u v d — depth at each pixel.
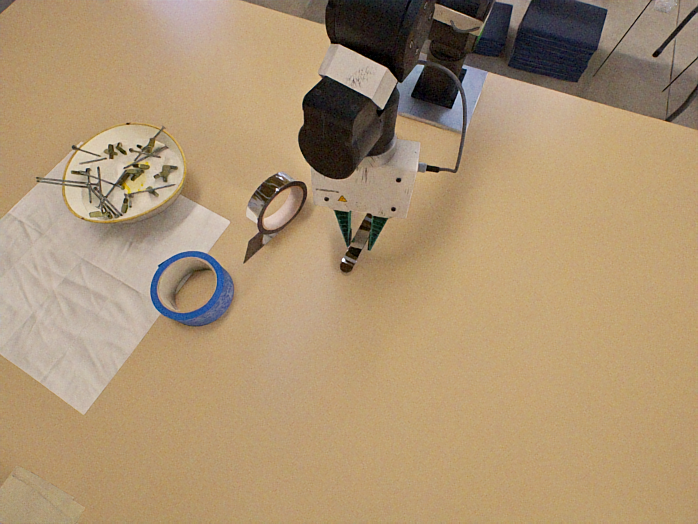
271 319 0.526
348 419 0.477
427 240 0.571
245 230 0.579
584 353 0.506
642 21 2.001
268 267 0.555
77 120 0.661
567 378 0.494
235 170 0.620
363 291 0.541
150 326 0.522
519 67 1.873
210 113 0.666
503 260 0.558
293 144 0.640
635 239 0.569
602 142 0.637
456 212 0.589
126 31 0.744
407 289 0.541
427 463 0.458
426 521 0.436
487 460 0.459
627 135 0.643
